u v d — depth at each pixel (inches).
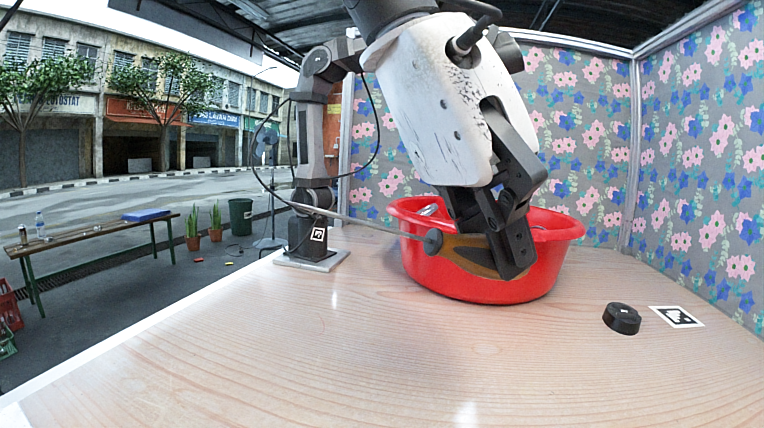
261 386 9.89
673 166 20.78
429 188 36.04
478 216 8.70
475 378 10.95
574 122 29.91
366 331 14.61
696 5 55.57
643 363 9.97
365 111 36.32
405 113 7.32
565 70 28.95
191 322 13.46
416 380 10.96
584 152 30.21
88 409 6.10
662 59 20.20
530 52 29.71
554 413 8.37
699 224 16.71
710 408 5.61
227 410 8.33
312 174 22.54
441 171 7.36
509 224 6.73
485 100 5.84
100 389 7.24
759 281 8.99
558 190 31.93
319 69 20.38
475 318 16.09
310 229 22.80
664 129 21.92
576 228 16.01
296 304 16.96
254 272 21.20
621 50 25.22
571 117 29.90
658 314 14.28
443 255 7.43
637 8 81.53
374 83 35.36
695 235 17.17
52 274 51.41
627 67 26.29
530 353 12.39
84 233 56.03
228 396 9.02
